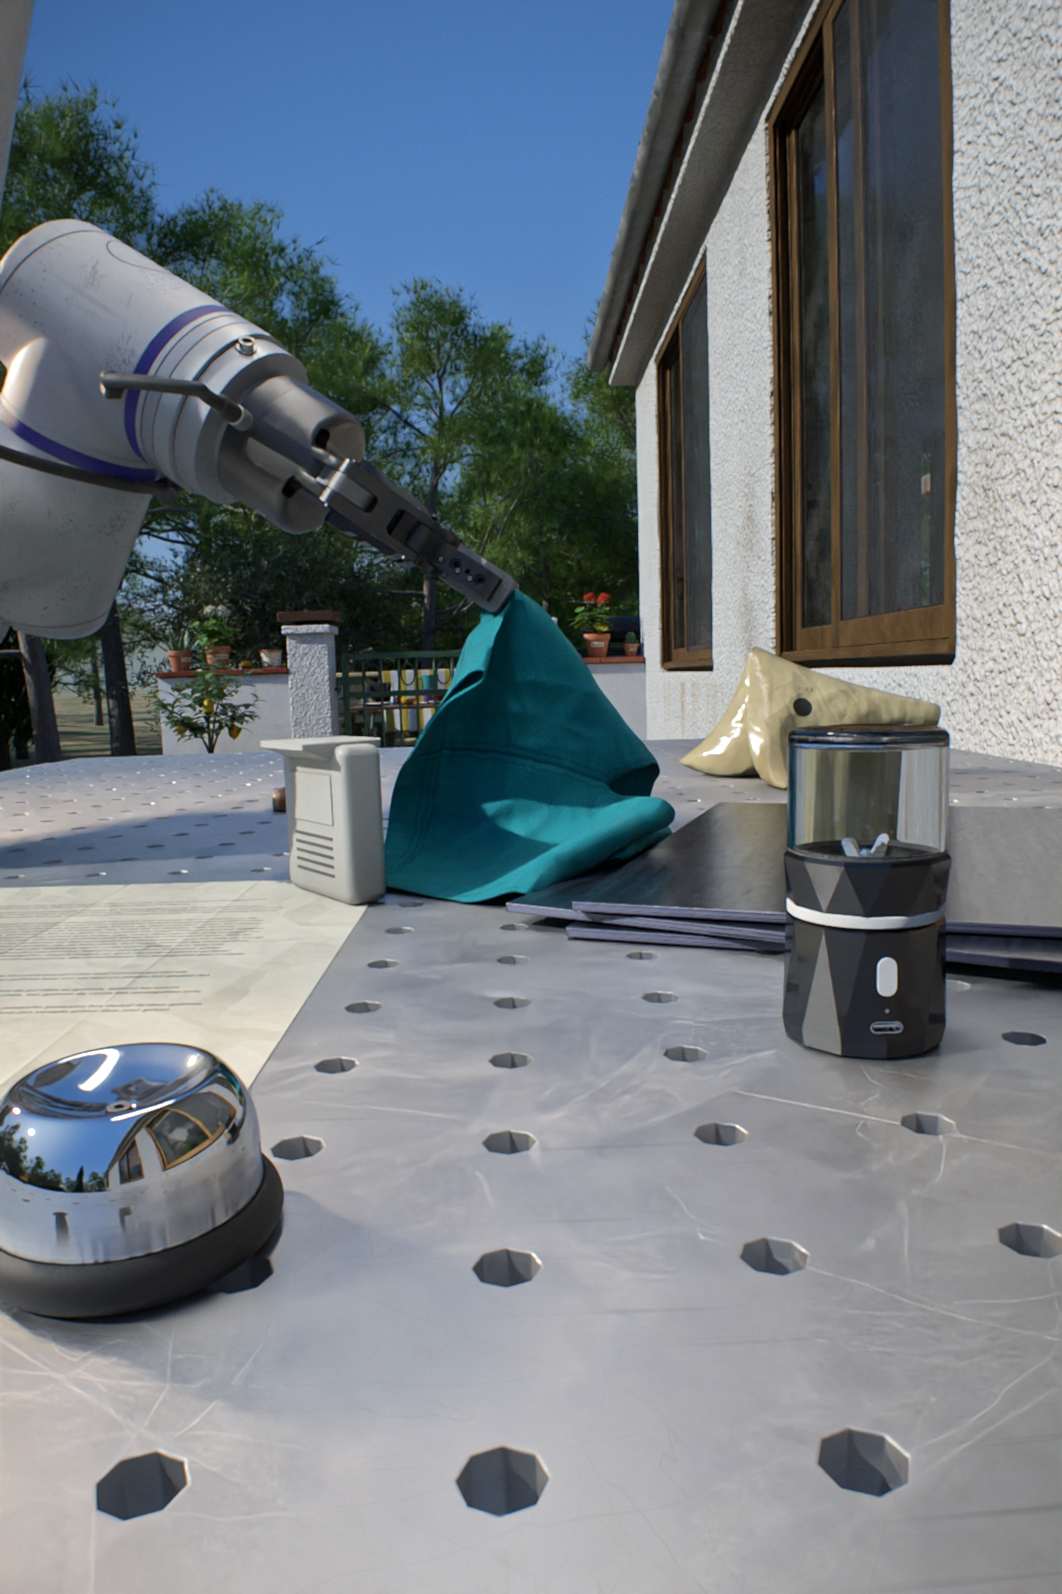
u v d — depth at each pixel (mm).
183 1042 305
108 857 648
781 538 2543
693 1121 242
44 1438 140
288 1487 132
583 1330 164
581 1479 132
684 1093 259
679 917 403
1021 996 323
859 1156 221
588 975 364
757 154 2508
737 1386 149
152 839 721
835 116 1956
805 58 2108
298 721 5010
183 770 1315
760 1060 279
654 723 4795
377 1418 145
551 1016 321
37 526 567
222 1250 178
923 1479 129
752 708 970
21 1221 169
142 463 591
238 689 4994
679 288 3687
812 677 978
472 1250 189
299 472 520
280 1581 117
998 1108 242
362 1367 156
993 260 1332
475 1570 118
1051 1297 167
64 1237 168
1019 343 1277
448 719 554
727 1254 185
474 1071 278
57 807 939
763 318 2536
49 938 437
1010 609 1341
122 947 419
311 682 4986
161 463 550
